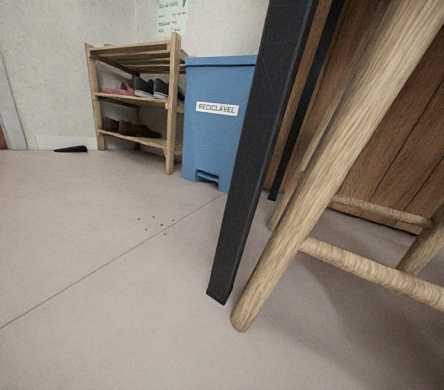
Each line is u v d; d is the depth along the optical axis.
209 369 0.154
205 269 0.263
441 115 0.434
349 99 0.110
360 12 0.454
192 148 0.619
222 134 0.542
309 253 0.141
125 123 0.778
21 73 0.617
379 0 0.214
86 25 0.730
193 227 0.367
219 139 0.552
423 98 0.441
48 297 0.187
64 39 0.685
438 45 0.407
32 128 0.687
